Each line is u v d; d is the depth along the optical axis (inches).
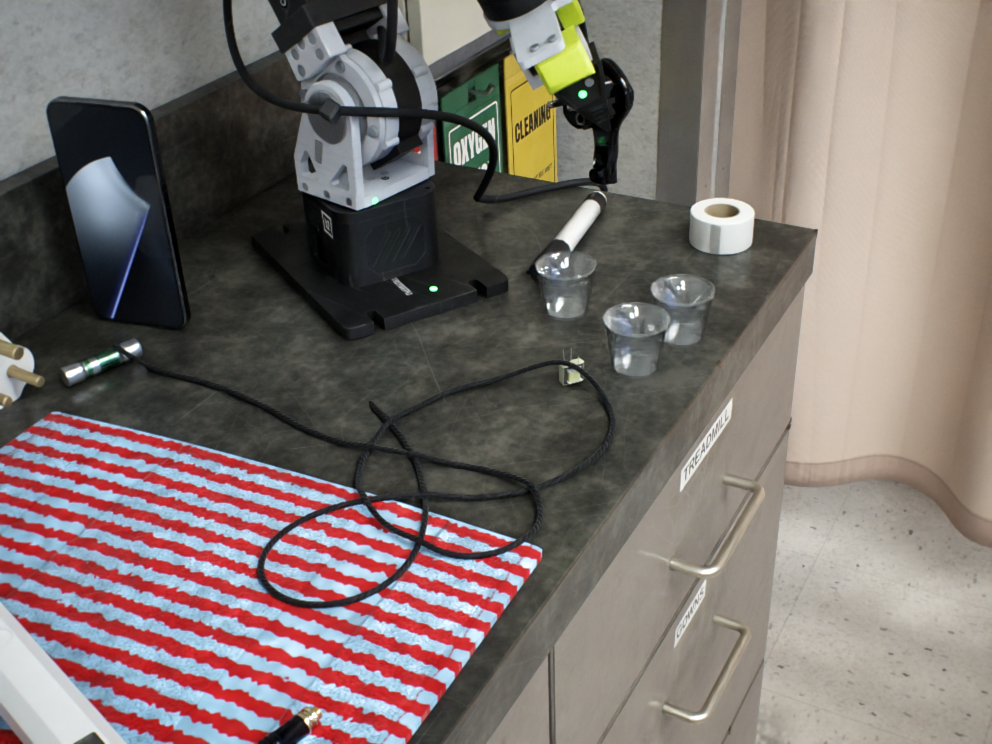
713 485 33.80
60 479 27.45
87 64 34.21
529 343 32.08
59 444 28.62
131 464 27.84
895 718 66.51
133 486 27.13
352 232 33.44
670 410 29.21
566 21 29.06
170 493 26.87
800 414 91.39
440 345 32.16
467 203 39.73
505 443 28.30
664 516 30.25
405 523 25.67
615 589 28.09
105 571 24.74
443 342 32.29
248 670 22.26
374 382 30.74
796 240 36.62
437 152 52.11
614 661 29.31
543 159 58.33
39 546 25.49
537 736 25.64
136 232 31.95
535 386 30.31
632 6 55.71
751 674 44.92
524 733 24.90
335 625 23.17
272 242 36.93
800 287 36.96
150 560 24.98
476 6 43.64
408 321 33.18
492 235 37.65
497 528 25.71
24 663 21.08
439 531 25.41
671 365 30.92
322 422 29.30
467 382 30.58
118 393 30.73
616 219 38.30
